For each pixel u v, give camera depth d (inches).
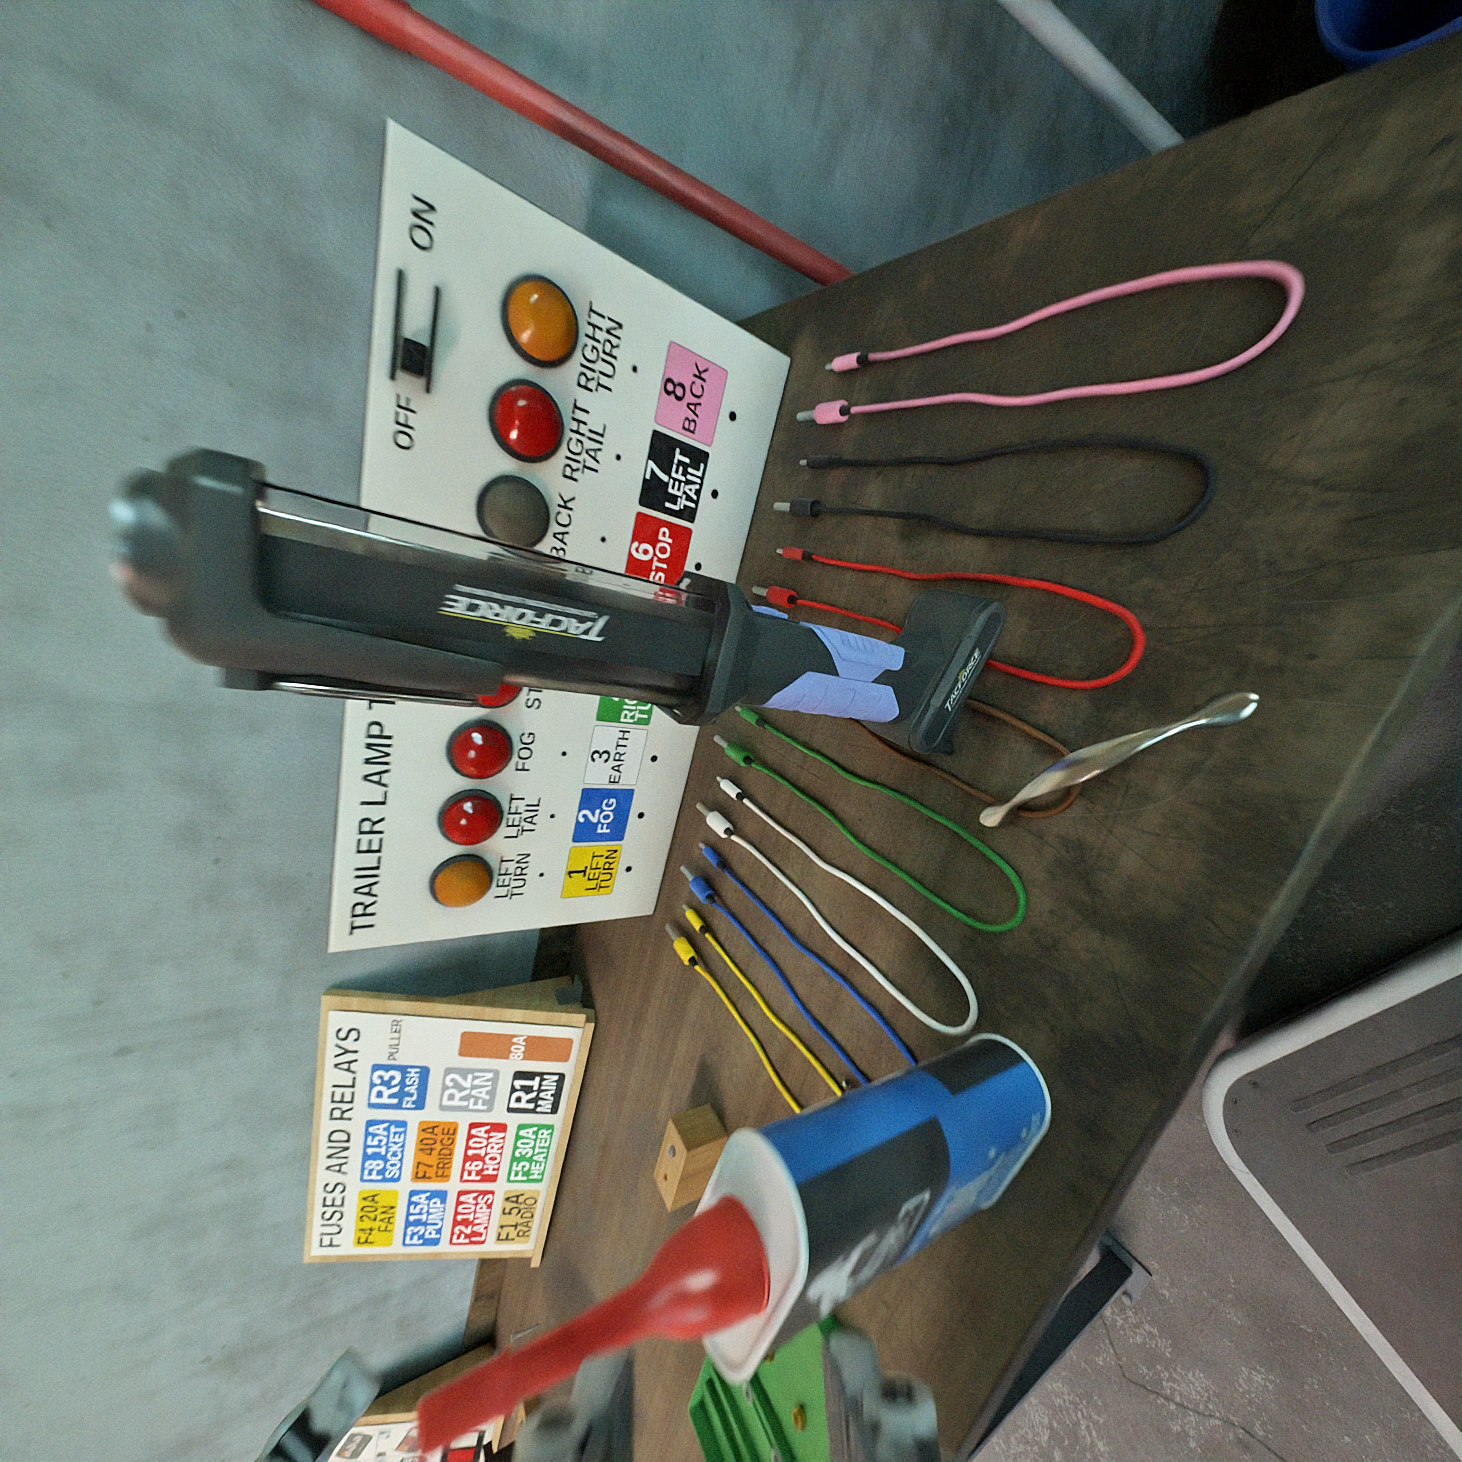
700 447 18.87
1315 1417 32.45
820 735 17.31
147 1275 27.75
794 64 23.42
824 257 22.90
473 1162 31.53
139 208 16.30
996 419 13.12
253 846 23.51
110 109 15.47
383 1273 35.53
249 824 23.15
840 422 17.35
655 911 25.29
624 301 16.23
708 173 23.24
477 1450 39.65
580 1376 5.29
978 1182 10.61
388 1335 37.70
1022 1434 45.35
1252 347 9.32
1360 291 8.44
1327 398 8.66
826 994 16.50
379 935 19.21
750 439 19.66
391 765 17.48
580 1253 29.97
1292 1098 27.10
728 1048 20.27
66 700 19.13
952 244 14.38
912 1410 4.60
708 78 22.09
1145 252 10.80
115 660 19.40
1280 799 8.84
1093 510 11.30
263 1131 28.16
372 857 18.17
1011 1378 12.69
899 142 26.79
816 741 17.44
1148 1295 39.14
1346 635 8.36
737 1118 19.61
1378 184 8.34
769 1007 18.55
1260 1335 34.49
